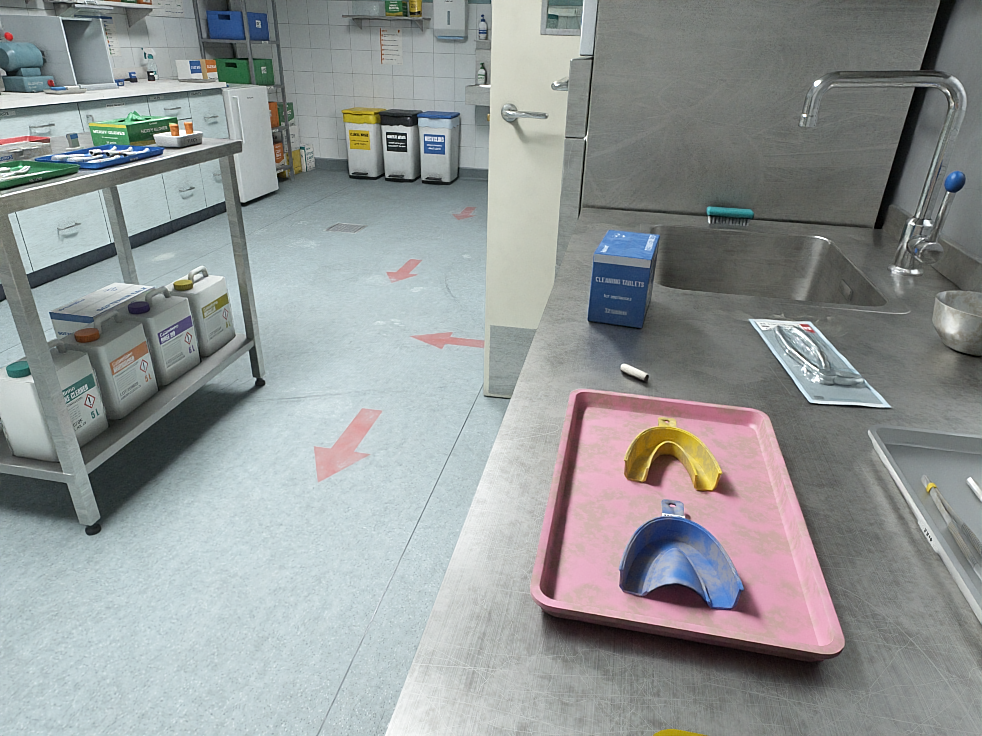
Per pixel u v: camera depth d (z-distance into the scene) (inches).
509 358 95.31
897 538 19.05
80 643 57.37
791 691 14.41
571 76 52.65
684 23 49.41
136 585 63.50
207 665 55.72
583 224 51.03
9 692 53.00
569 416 23.40
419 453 85.01
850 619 16.28
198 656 56.50
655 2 49.19
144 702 52.52
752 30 48.76
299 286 140.03
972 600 16.19
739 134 51.95
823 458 22.67
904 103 48.89
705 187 54.16
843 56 48.36
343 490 77.64
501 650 15.15
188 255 157.06
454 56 235.61
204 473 79.85
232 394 97.45
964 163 41.96
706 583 16.97
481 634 15.54
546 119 80.21
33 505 73.65
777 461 21.23
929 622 16.28
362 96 248.09
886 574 17.73
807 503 20.40
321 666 55.94
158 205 163.80
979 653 15.48
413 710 13.74
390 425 90.94
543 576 16.74
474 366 108.13
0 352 107.67
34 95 130.90
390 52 239.19
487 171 251.00
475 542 18.37
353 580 64.85
